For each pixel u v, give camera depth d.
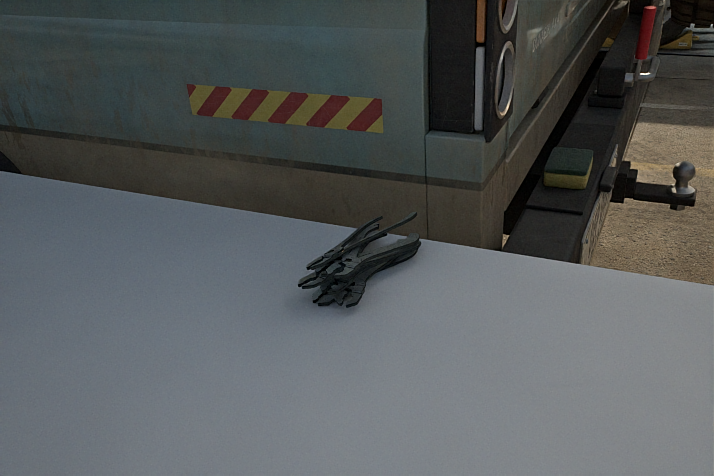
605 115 1.373
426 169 0.869
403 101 0.836
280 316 0.658
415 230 0.922
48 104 1.106
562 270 0.701
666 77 3.983
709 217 2.440
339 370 0.581
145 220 0.868
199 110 0.978
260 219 0.851
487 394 0.543
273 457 0.498
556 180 1.081
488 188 0.876
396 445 0.501
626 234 2.367
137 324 0.661
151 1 0.942
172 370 0.595
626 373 0.556
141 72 0.992
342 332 0.629
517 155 1.009
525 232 0.980
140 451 0.512
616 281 0.677
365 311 0.657
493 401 0.536
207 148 1.008
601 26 1.672
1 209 0.925
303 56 0.867
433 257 0.741
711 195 2.593
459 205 0.873
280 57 0.882
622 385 0.544
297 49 0.867
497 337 0.608
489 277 0.698
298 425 0.525
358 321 0.643
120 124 1.060
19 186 0.995
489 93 0.795
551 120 1.232
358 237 0.728
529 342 0.599
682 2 1.512
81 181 1.166
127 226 0.856
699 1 1.483
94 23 0.997
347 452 0.498
